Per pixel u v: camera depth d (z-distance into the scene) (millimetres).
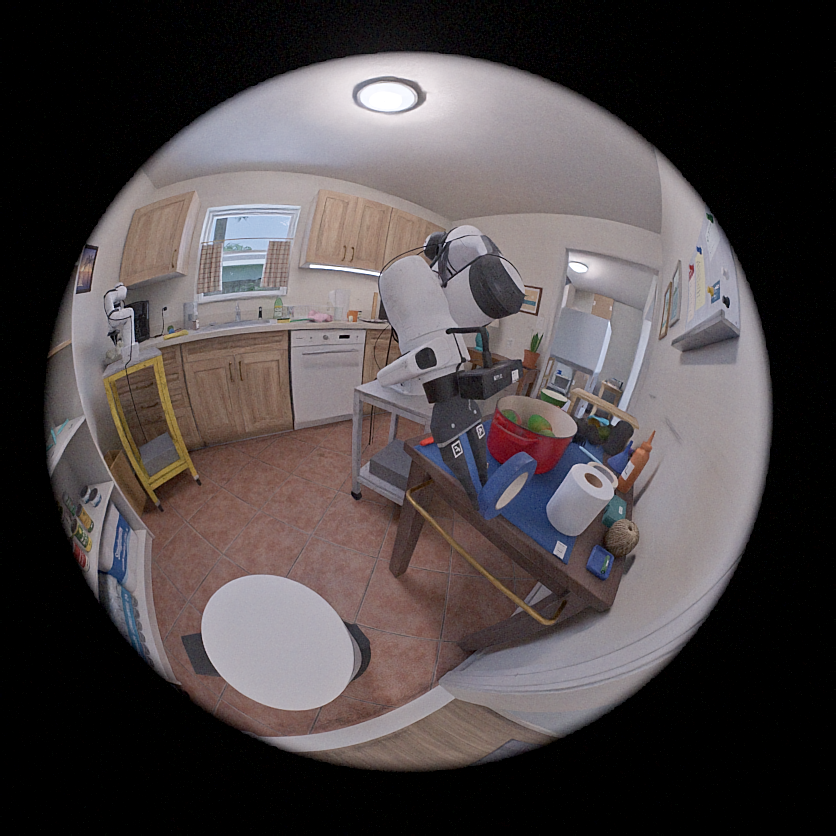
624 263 957
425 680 385
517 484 358
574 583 218
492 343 2232
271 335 1287
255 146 428
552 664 134
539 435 414
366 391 919
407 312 263
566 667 102
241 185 787
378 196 1568
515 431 445
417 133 607
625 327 2731
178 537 616
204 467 1124
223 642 128
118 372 373
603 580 199
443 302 269
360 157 914
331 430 1871
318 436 1759
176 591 362
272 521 967
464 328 238
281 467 1352
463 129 502
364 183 1373
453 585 821
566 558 260
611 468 522
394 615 664
